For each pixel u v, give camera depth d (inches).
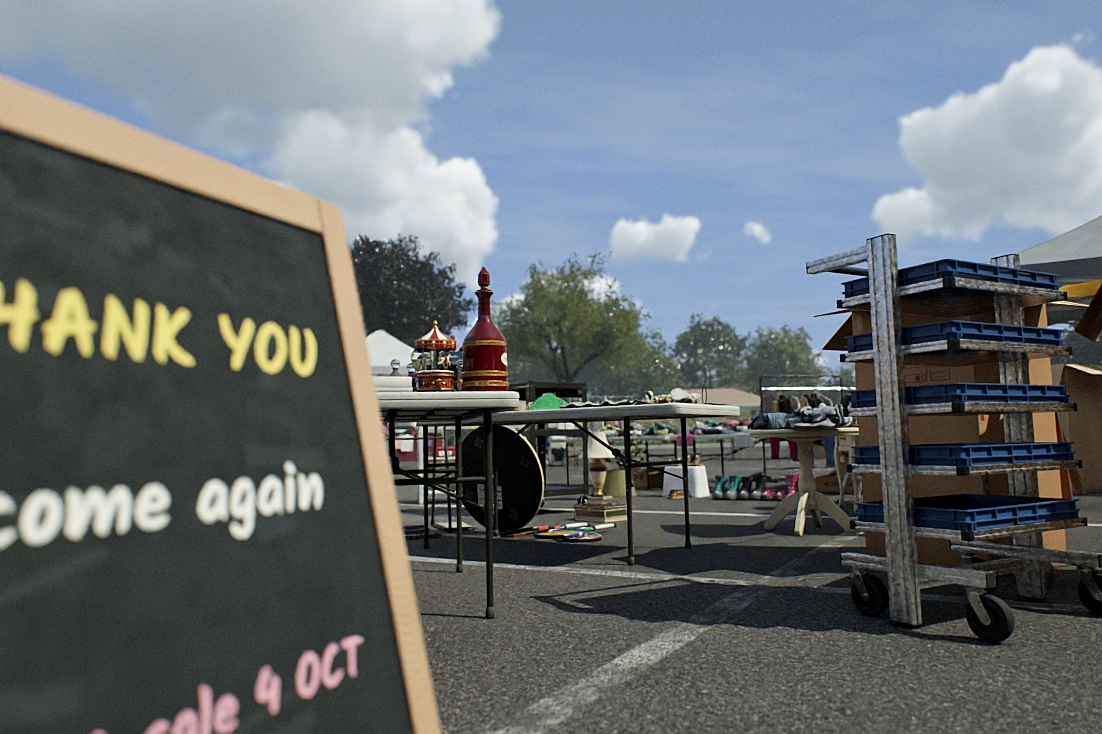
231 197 34.03
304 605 31.30
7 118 25.73
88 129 28.44
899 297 96.08
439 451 300.77
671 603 109.40
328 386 36.43
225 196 33.72
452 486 311.86
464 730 62.89
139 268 28.91
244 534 29.67
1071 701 66.39
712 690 71.42
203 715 26.02
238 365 31.86
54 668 22.34
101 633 23.81
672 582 125.30
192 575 27.18
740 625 95.75
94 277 27.13
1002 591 112.45
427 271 1710.27
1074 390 279.26
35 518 23.06
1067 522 97.15
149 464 26.93
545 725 63.58
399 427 175.68
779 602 108.45
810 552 153.95
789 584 121.38
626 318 1626.70
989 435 126.26
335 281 38.82
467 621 101.22
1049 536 130.93
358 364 38.54
